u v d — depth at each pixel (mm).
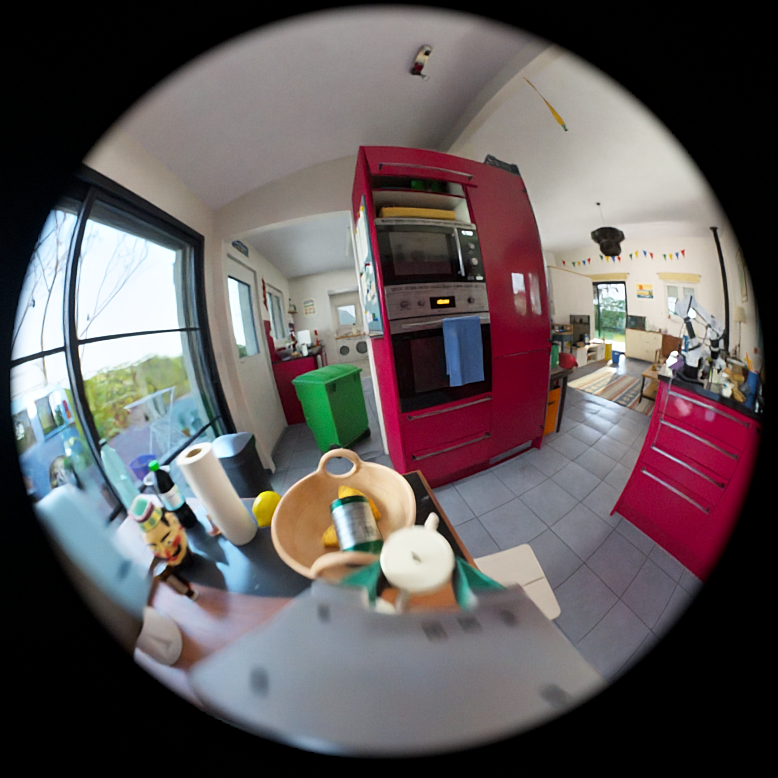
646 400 1508
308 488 412
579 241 3621
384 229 892
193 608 121
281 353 2634
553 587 477
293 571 274
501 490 1237
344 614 54
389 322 1013
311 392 1828
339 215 1415
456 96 537
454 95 527
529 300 1155
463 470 1419
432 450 1243
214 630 99
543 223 3181
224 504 299
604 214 1865
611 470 964
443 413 1195
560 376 1391
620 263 2915
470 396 1210
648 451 484
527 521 927
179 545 206
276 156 863
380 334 1100
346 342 7246
